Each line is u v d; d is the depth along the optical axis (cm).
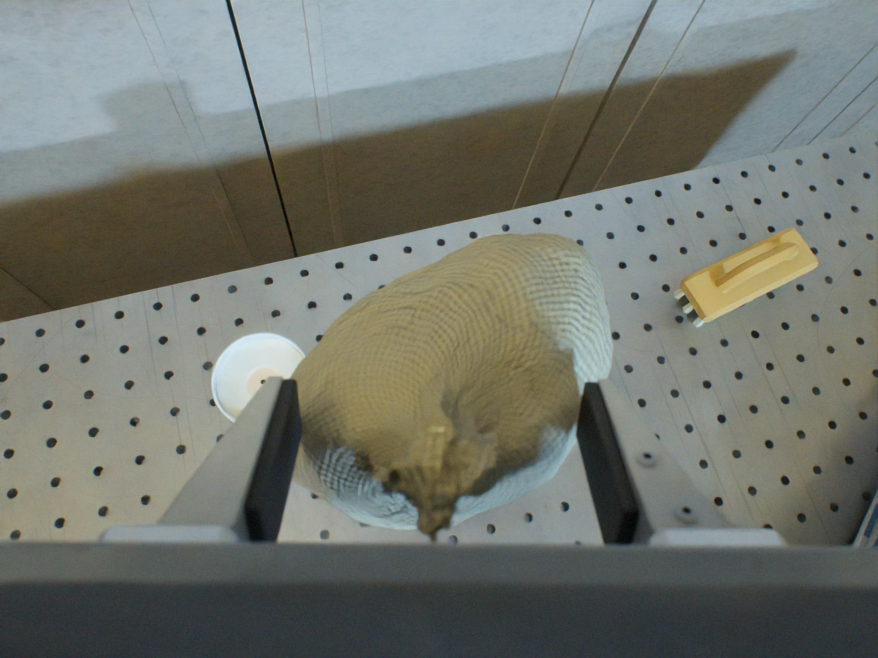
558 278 10.8
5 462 41.6
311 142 65.1
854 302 50.3
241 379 38.9
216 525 7.2
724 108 81.8
